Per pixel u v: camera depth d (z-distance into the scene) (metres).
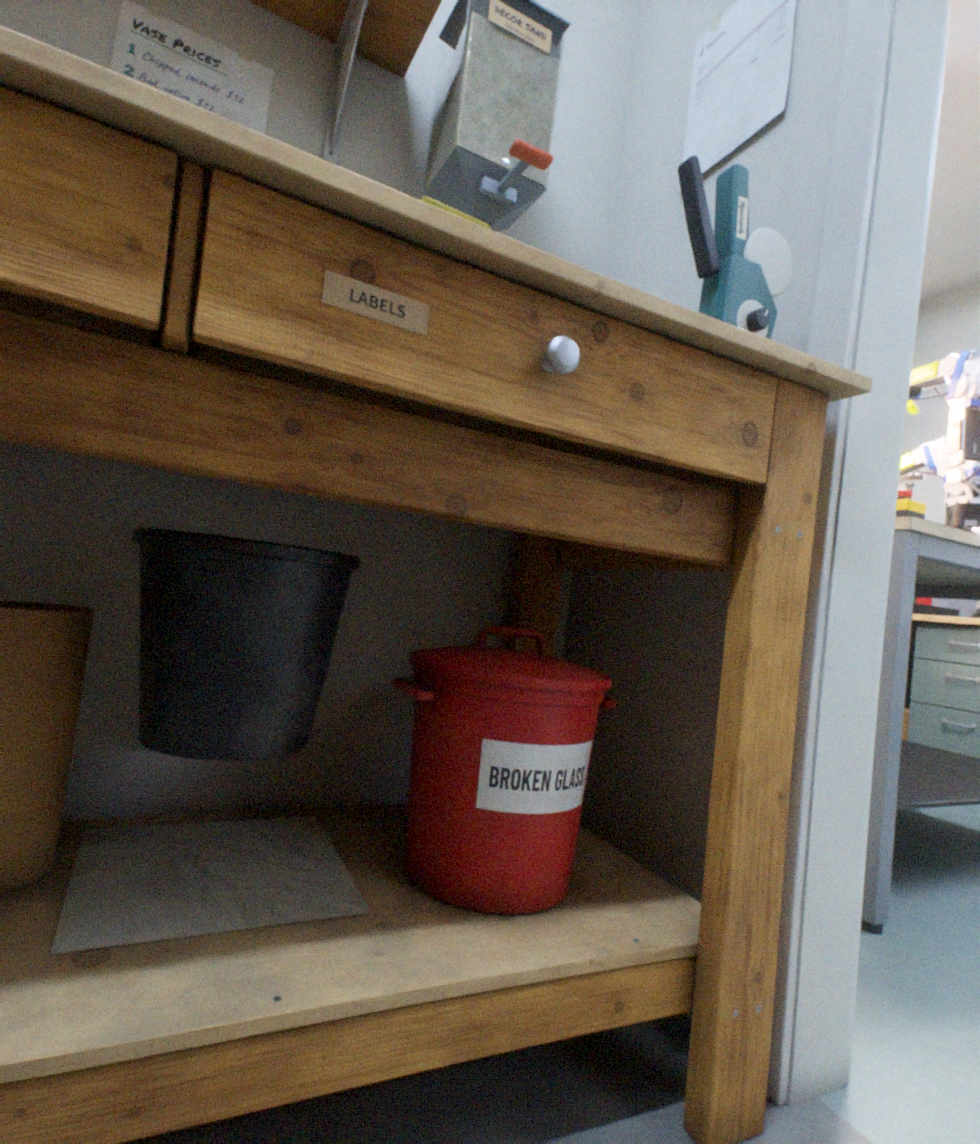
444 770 0.778
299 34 1.089
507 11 1.020
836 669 0.837
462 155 0.999
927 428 3.904
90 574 0.970
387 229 0.541
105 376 0.491
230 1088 0.542
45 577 0.946
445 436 0.612
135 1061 0.512
